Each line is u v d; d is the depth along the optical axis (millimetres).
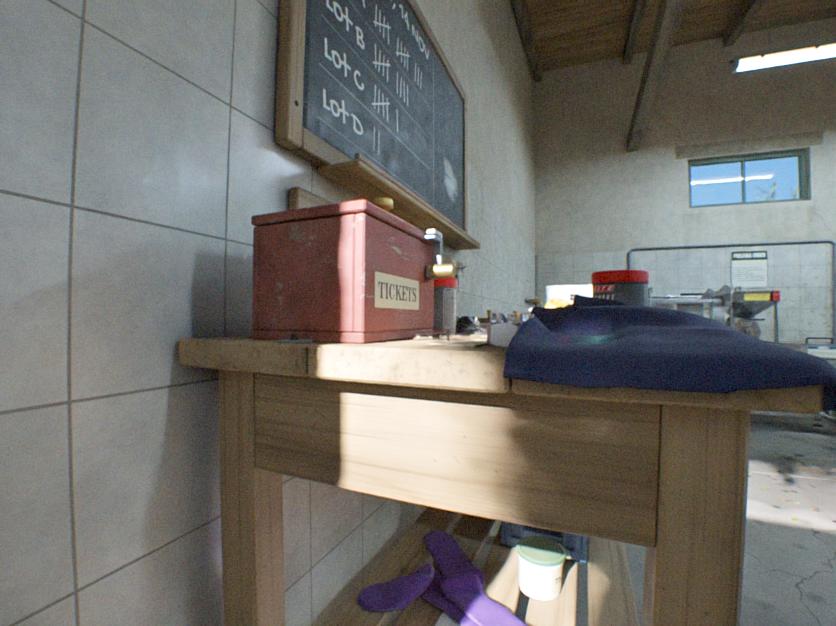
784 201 3528
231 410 493
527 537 865
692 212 3784
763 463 2322
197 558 519
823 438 2785
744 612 1114
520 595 1227
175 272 494
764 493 1911
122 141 428
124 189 433
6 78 331
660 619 302
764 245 3540
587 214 4187
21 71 340
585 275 4191
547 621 723
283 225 466
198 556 520
